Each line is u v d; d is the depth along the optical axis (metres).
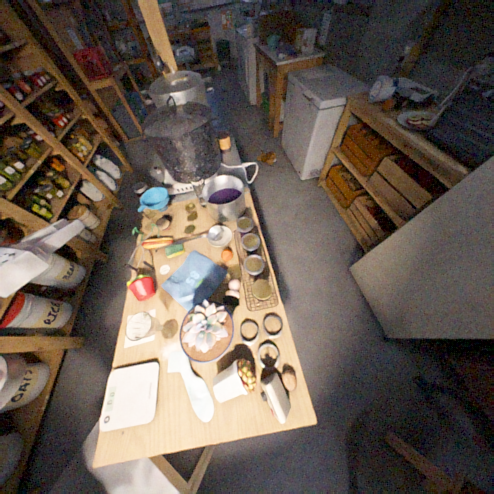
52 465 1.054
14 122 1.346
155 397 0.482
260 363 0.498
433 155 0.858
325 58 2.065
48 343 1.181
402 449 0.856
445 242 0.733
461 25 0.951
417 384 1.063
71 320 1.397
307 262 1.579
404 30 1.219
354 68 1.691
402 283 0.978
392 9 1.266
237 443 1.018
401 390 1.062
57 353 1.274
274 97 2.383
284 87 2.281
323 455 0.958
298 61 2.049
